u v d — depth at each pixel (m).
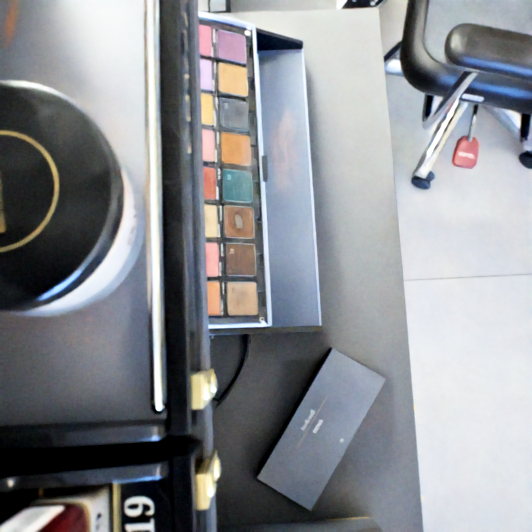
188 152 0.207
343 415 0.549
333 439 0.545
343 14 0.640
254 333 0.512
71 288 0.152
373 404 0.575
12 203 0.148
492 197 1.542
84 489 0.173
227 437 0.568
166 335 0.183
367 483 0.563
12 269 0.145
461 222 1.530
